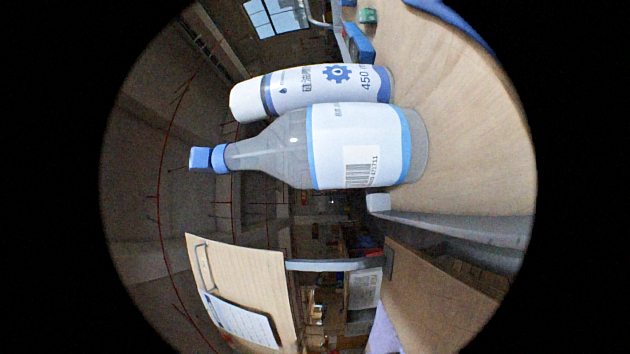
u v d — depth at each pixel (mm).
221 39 1469
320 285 1771
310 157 100
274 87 136
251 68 3787
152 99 735
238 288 312
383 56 122
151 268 628
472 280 52
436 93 63
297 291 8119
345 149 96
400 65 95
